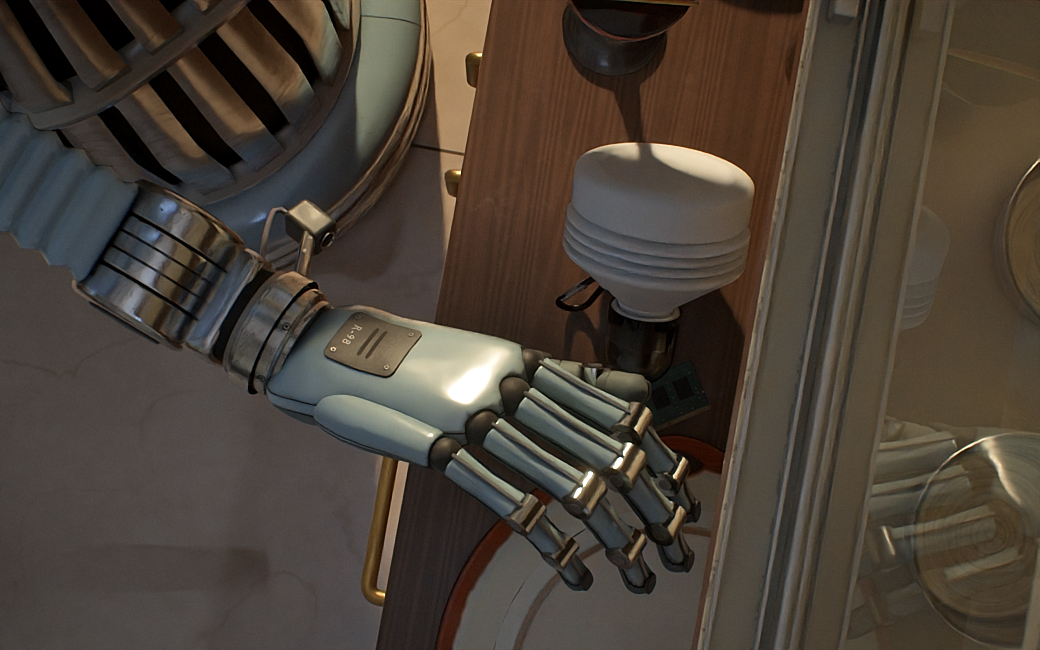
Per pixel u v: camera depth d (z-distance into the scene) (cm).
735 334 105.2
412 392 89.5
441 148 187.9
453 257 105.0
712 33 105.6
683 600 102.6
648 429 90.8
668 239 95.2
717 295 105.2
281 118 161.1
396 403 89.7
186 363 186.9
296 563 186.5
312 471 186.8
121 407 186.7
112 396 186.7
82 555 186.2
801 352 72.6
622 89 105.5
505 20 105.5
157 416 186.7
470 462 87.8
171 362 186.9
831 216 72.2
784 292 72.7
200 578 186.3
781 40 105.7
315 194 164.3
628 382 91.9
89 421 186.6
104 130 131.0
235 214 163.4
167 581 186.3
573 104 105.4
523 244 105.1
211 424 186.8
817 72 72.9
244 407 186.9
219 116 137.5
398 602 104.5
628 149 101.4
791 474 72.5
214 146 152.8
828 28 73.0
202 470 186.6
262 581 186.4
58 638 185.9
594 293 103.5
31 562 186.1
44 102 119.0
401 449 88.6
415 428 88.6
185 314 93.9
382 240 187.6
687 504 92.6
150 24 116.6
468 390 88.9
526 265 105.1
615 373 92.6
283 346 92.1
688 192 96.2
